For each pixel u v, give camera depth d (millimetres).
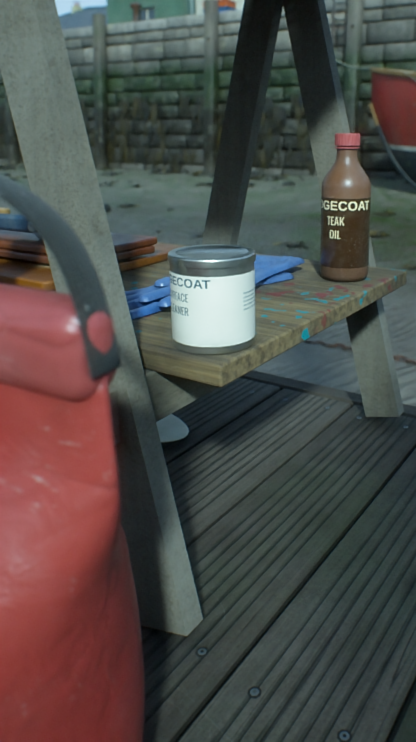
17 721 310
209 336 576
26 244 912
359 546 739
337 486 864
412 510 810
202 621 624
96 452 301
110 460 302
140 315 697
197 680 556
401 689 548
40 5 524
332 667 571
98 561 318
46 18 527
